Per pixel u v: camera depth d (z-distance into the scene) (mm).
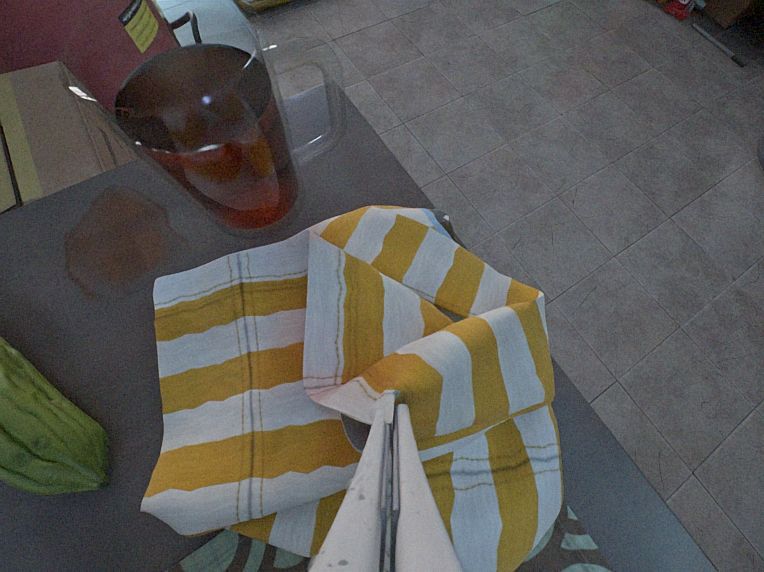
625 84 1286
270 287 163
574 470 151
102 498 139
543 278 960
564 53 1338
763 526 749
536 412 147
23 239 182
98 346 162
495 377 129
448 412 115
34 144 377
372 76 1241
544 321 152
